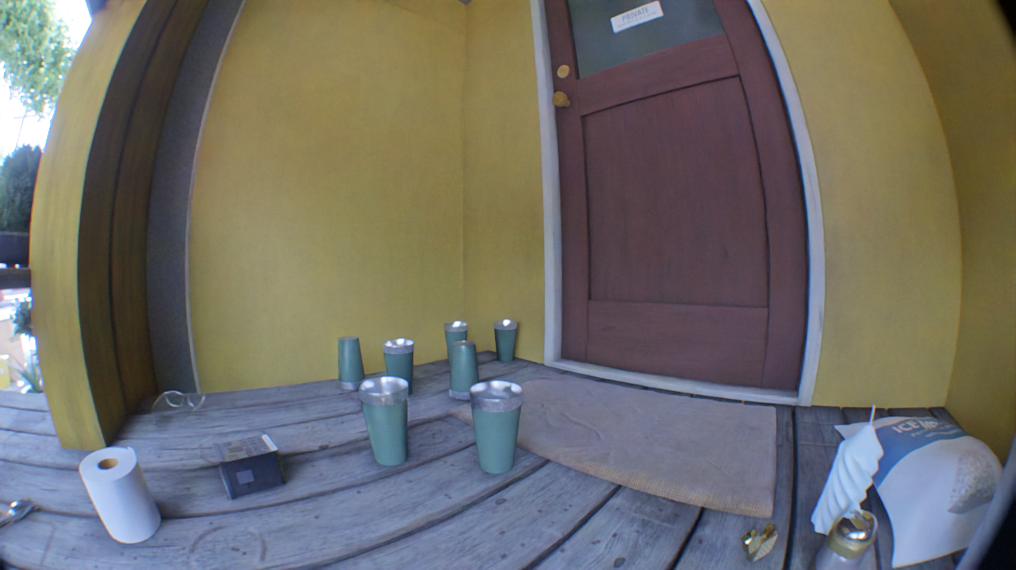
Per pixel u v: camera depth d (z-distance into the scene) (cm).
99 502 11.5
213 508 27.4
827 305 50.5
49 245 20.3
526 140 123.7
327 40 104.6
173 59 56.1
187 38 61.3
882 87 31.4
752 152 67.4
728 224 74.4
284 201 99.4
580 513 37.2
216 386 80.0
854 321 44.4
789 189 59.6
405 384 55.3
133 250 54.0
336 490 41.0
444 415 73.6
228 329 85.0
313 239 107.1
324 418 66.8
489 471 49.3
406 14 129.1
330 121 109.5
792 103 52.9
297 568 23.0
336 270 113.2
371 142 122.0
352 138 116.3
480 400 48.6
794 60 50.1
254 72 86.4
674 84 81.4
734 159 71.6
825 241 51.1
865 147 39.7
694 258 82.2
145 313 62.6
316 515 33.5
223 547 21.3
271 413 63.6
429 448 57.4
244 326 89.1
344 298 115.1
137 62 34.8
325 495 38.7
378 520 35.1
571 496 41.5
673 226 86.8
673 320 85.5
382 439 49.4
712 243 78.1
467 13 154.1
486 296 141.3
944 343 21.5
